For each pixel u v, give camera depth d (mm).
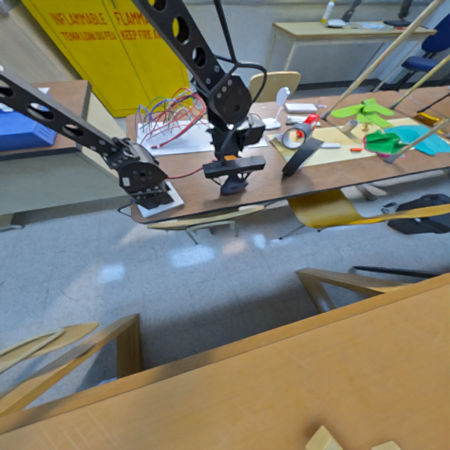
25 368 738
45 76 1252
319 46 1820
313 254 1059
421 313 303
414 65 1810
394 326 291
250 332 832
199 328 835
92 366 748
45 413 234
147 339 805
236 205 420
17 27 997
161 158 502
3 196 696
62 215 1154
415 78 2317
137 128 581
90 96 720
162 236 1093
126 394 237
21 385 399
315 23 1550
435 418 234
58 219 1136
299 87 2266
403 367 262
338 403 239
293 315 877
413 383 252
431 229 982
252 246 1075
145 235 1093
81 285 923
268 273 988
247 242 1089
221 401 236
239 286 945
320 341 276
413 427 229
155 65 1403
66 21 1066
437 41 1783
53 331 510
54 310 857
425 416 235
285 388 245
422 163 527
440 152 560
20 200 752
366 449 217
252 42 1648
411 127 632
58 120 157
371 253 1074
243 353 265
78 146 523
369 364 263
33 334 802
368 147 556
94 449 211
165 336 813
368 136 570
